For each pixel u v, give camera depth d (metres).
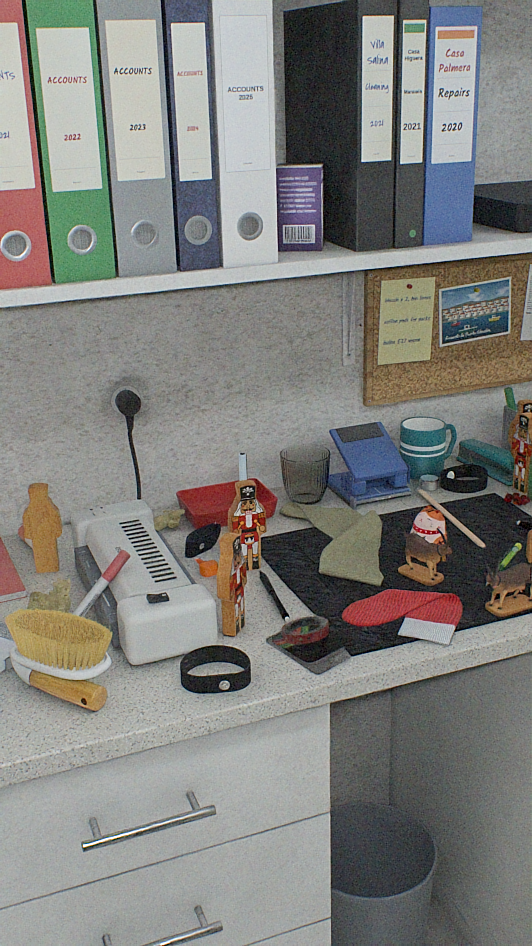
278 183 1.363
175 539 1.611
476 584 1.435
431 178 1.375
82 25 1.141
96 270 1.241
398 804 2.118
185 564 1.528
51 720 1.170
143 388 1.647
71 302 1.557
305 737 1.262
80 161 1.191
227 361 1.684
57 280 1.228
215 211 1.269
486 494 1.731
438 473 1.805
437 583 1.441
